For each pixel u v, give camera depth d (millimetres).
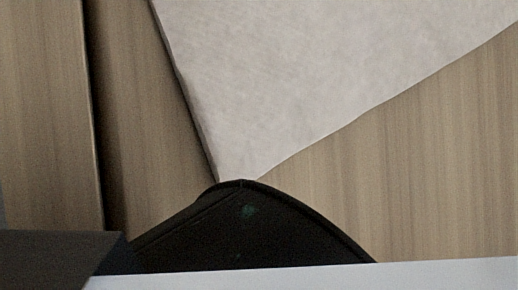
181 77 287
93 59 280
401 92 326
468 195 344
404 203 332
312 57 306
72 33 273
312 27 305
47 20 269
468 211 345
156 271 227
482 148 344
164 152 290
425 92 330
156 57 285
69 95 275
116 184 286
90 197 281
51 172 275
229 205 242
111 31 278
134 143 285
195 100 289
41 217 275
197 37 287
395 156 328
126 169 285
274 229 231
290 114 305
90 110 280
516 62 347
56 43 271
